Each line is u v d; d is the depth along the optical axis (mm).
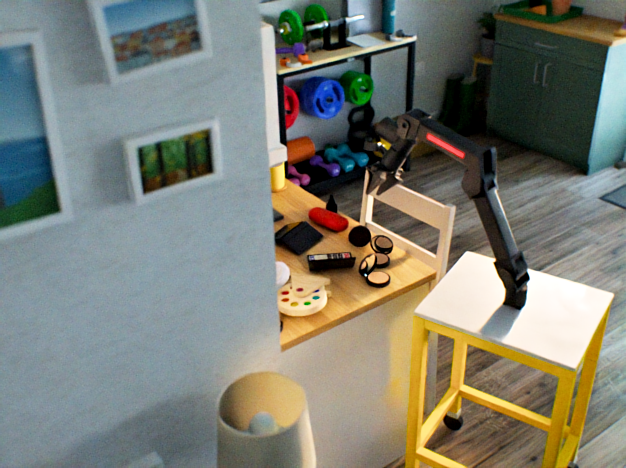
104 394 1374
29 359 1247
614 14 4232
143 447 1490
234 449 1393
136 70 1127
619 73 4047
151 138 1189
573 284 2056
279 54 3799
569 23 4201
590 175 4301
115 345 1343
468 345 2974
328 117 4170
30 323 1220
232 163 1334
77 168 1158
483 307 1974
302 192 2619
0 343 1202
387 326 2125
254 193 1394
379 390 2234
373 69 4534
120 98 1153
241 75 1269
